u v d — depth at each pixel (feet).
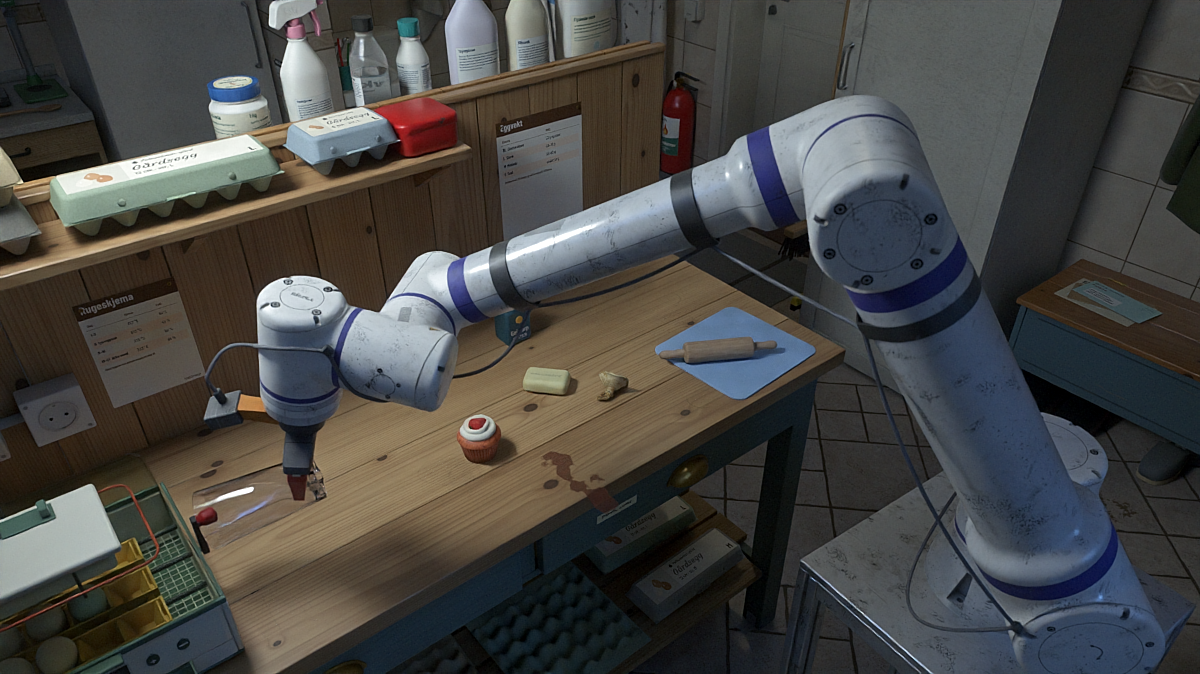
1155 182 8.562
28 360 4.326
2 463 4.475
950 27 7.785
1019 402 2.903
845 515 8.311
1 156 3.574
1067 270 9.167
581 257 3.349
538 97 5.547
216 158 4.125
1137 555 7.897
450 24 5.427
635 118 6.161
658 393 5.324
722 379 5.423
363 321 3.310
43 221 4.087
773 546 6.638
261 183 4.281
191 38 9.989
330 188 4.422
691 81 13.139
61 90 10.388
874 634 4.241
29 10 10.600
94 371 4.554
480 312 3.585
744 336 5.819
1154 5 8.039
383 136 4.559
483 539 4.345
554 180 5.941
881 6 8.244
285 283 3.344
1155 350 7.949
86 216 3.832
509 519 4.457
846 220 2.497
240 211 4.186
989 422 2.888
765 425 5.563
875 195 2.441
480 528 4.406
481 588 4.438
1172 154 8.008
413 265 3.782
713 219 3.169
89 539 3.441
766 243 12.897
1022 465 2.980
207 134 10.574
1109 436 9.265
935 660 4.036
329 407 3.540
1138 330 8.221
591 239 3.318
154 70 9.899
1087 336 8.385
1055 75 7.472
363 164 4.654
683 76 13.236
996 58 7.559
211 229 4.133
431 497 4.591
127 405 4.751
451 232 5.595
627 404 5.236
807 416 6.009
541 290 3.476
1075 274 9.096
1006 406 2.876
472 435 4.698
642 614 6.497
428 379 3.259
